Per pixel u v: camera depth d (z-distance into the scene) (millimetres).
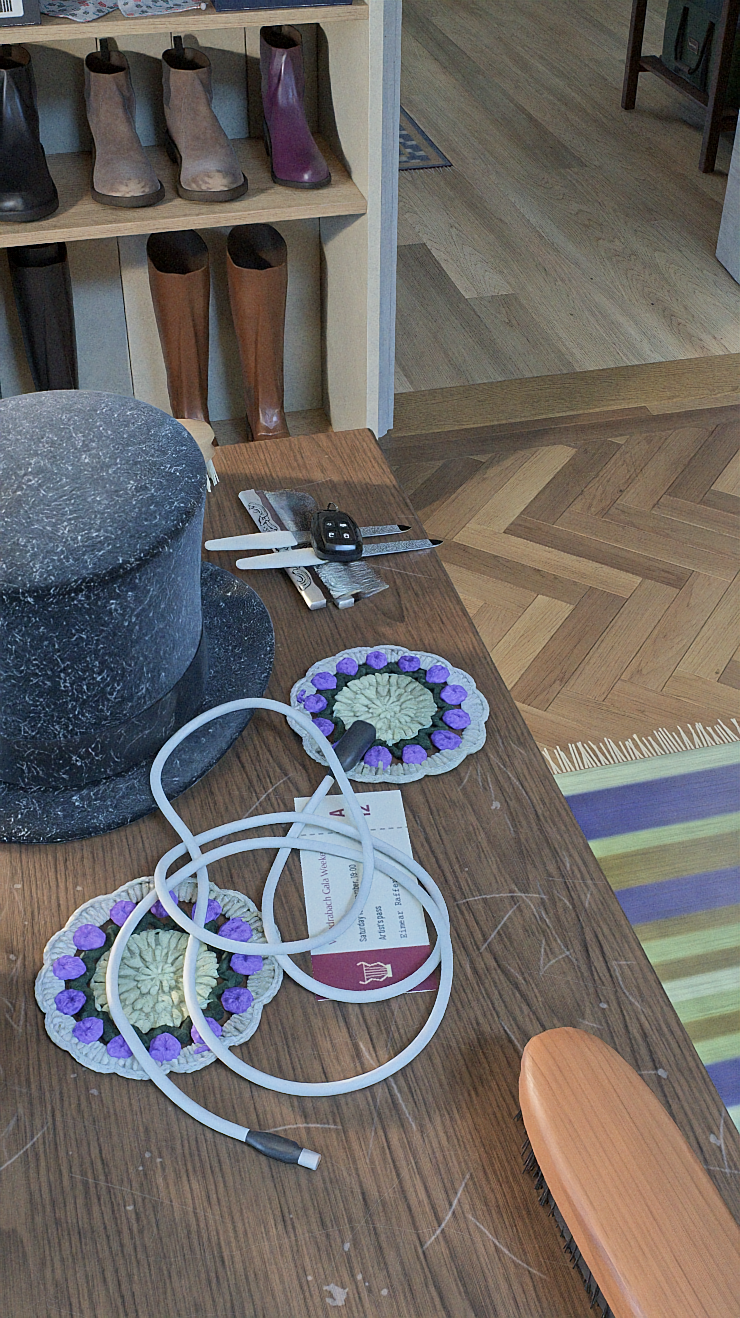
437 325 3279
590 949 708
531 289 3439
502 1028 671
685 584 2485
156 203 2180
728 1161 616
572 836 769
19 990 686
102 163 2179
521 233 3711
